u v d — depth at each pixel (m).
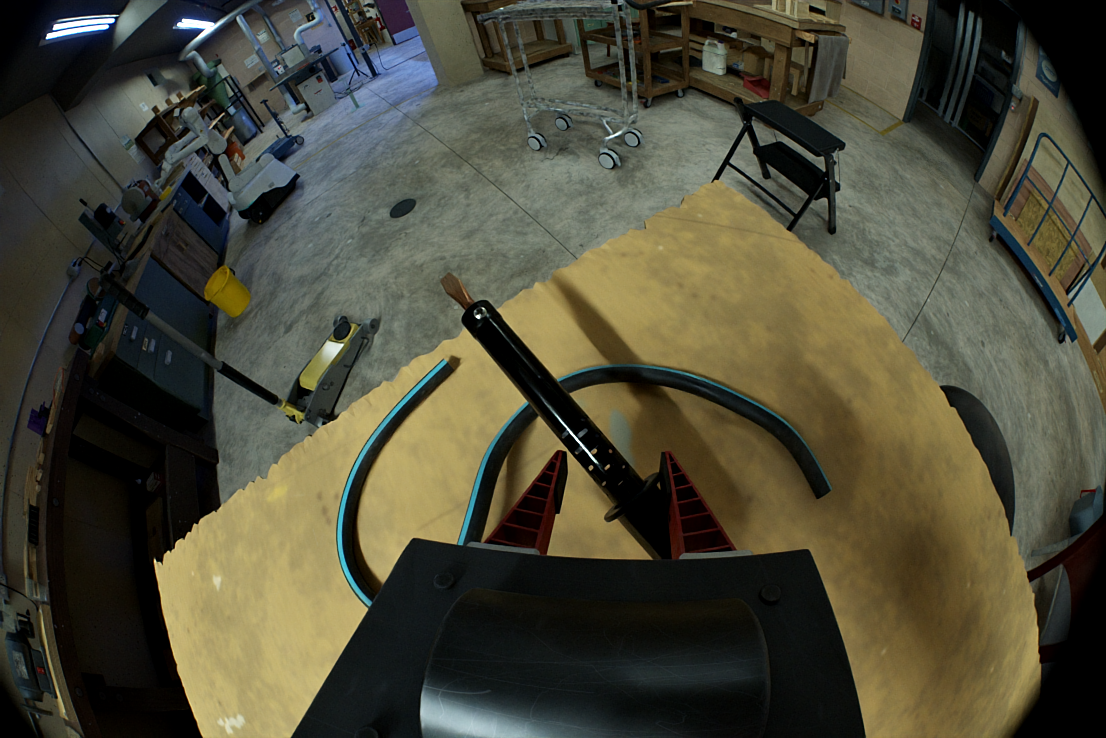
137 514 1.118
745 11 1.249
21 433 0.544
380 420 0.332
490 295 1.599
